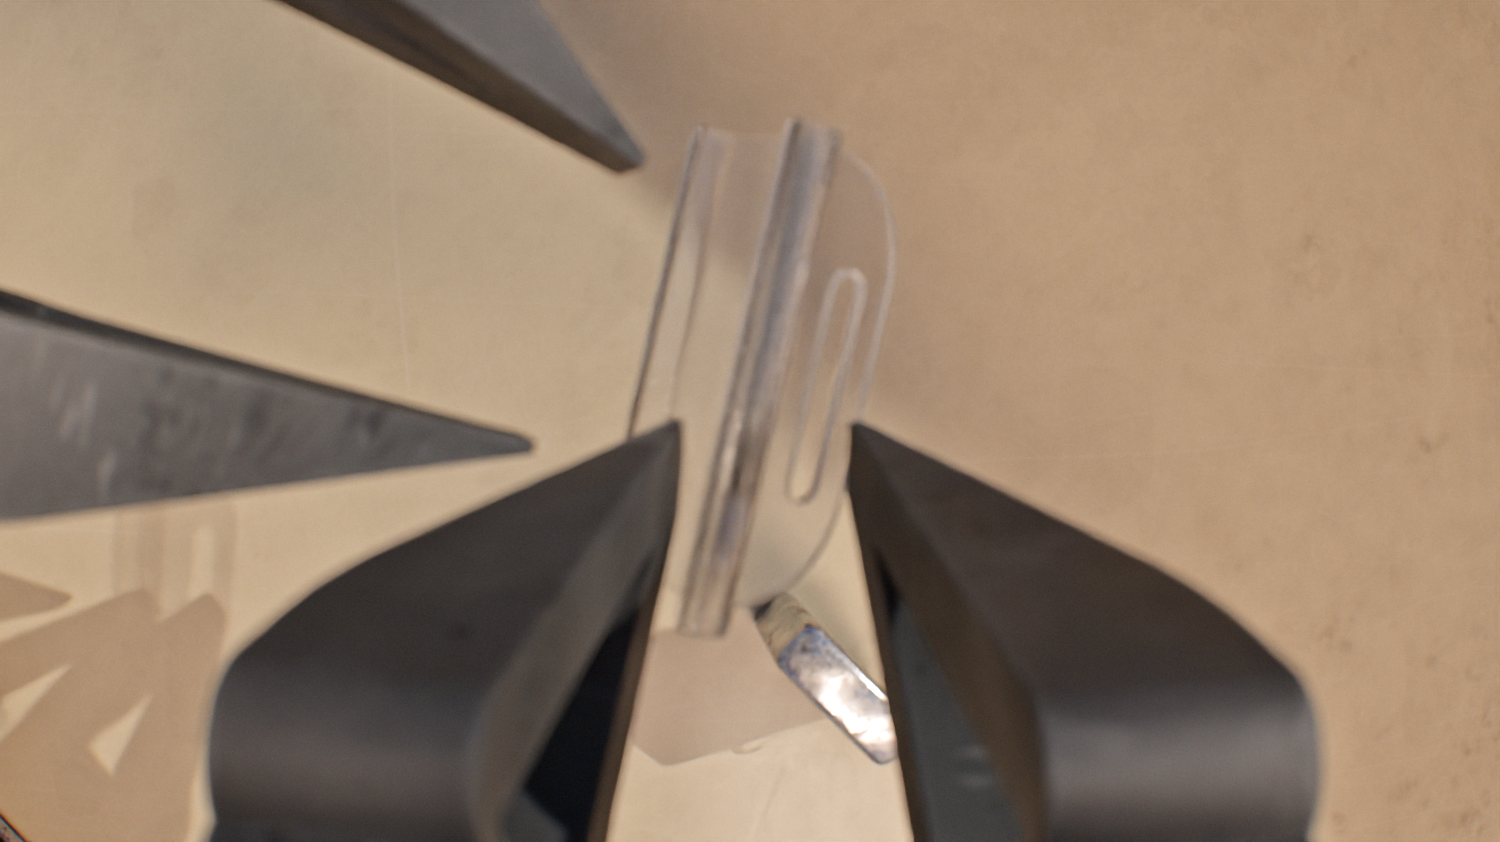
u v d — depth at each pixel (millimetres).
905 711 115
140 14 294
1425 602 331
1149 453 322
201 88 295
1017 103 320
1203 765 70
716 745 307
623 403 306
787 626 268
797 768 309
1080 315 321
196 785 291
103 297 291
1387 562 330
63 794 285
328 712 71
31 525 287
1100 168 322
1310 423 328
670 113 310
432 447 117
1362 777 328
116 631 289
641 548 121
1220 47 328
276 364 297
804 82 314
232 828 70
